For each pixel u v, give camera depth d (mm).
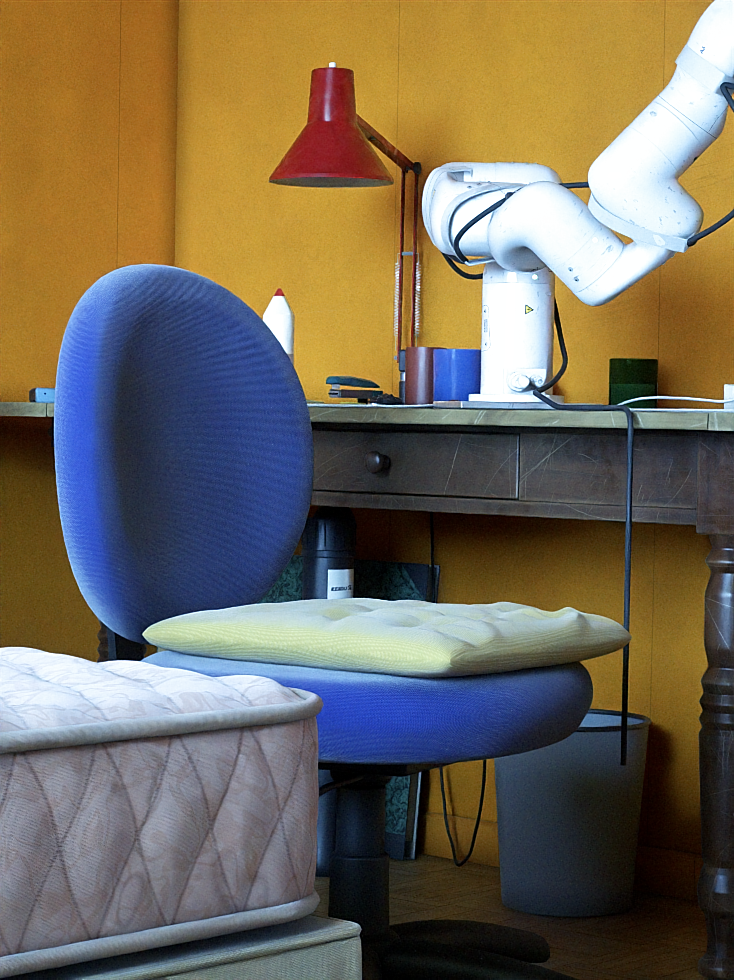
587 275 2897
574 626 2572
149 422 2676
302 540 3816
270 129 4234
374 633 2438
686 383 3674
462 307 3957
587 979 3134
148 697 1667
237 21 4284
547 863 3521
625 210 2819
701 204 3653
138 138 4316
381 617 2523
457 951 2613
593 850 3516
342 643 2450
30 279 4138
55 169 4172
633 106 3732
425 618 2538
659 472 2970
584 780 3502
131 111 4301
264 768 1694
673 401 3689
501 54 3899
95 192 4243
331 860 2657
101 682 1746
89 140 4228
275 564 2887
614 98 3755
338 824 2652
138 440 2641
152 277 2708
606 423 2904
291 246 4204
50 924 1557
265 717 1687
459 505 3186
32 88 4127
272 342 2900
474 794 3949
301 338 4190
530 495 3106
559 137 3825
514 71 3882
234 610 2645
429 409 3094
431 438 3217
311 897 1747
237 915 1679
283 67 4212
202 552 2772
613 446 3017
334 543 3788
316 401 3927
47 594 4190
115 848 1593
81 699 1638
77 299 4220
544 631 2528
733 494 2886
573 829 3509
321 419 3220
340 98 3626
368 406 3253
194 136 4356
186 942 1696
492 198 3063
